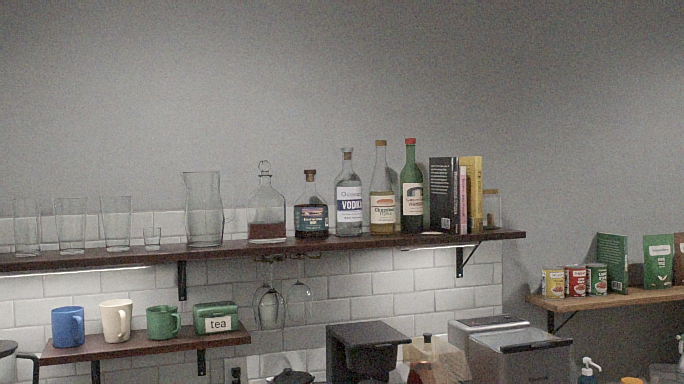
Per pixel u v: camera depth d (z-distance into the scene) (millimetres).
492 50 2238
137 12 1876
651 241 2372
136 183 1894
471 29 2209
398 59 2132
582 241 2385
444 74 2185
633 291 2343
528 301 2293
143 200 1902
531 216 2313
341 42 2069
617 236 2304
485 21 2225
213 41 1945
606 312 2431
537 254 2327
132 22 1873
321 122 2059
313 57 2043
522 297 2315
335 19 2060
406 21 2135
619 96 2409
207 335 1820
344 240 1898
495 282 2269
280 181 2026
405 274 2162
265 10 1990
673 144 2495
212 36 1944
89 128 1849
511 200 2285
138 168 1894
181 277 1931
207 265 1960
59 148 1827
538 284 2334
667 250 2384
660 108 2469
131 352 1707
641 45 2430
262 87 1997
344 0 2066
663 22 2457
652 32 2443
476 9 2212
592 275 2265
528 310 2325
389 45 2120
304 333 2061
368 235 2012
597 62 2373
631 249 2454
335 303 2090
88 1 1834
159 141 1909
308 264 2056
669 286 2392
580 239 2382
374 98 2111
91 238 1854
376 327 1975
